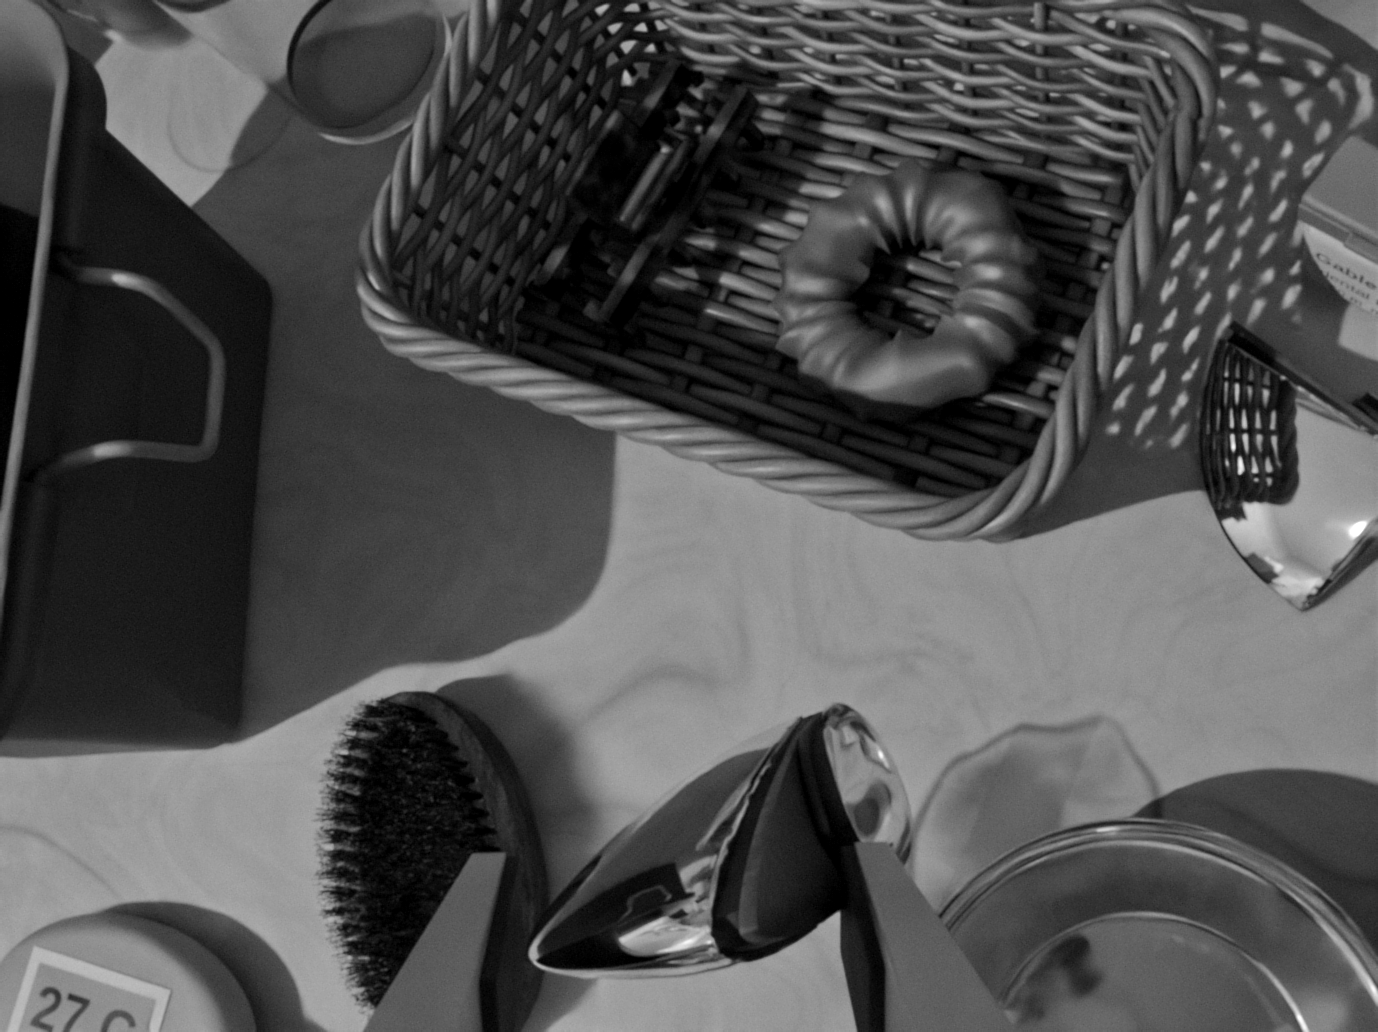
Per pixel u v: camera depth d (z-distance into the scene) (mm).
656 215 493
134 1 549
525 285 510
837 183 480
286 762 489
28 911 504
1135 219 376
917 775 429
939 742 429
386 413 513
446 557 492
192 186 564
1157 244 375
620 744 457
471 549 490
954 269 465
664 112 470
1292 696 405
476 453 498
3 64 430
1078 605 428
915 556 445
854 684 441
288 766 489
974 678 431
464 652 481
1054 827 413
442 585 489
